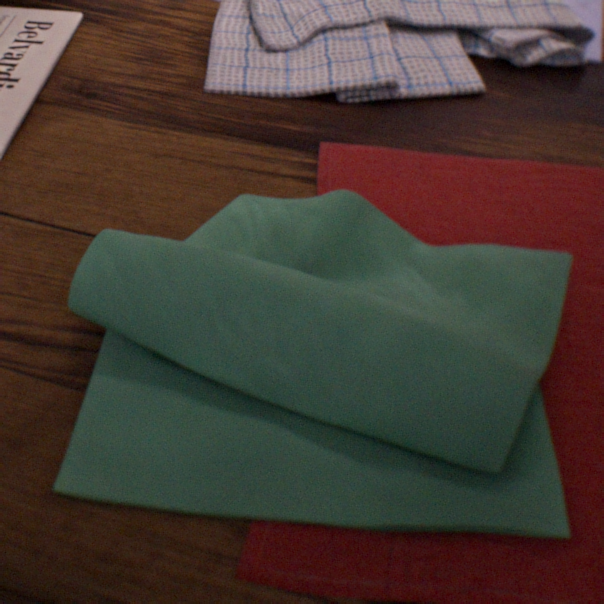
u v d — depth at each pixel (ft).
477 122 2.190
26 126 2.184
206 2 2.766
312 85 2.302
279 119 2.207
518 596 1.149
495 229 1.835
